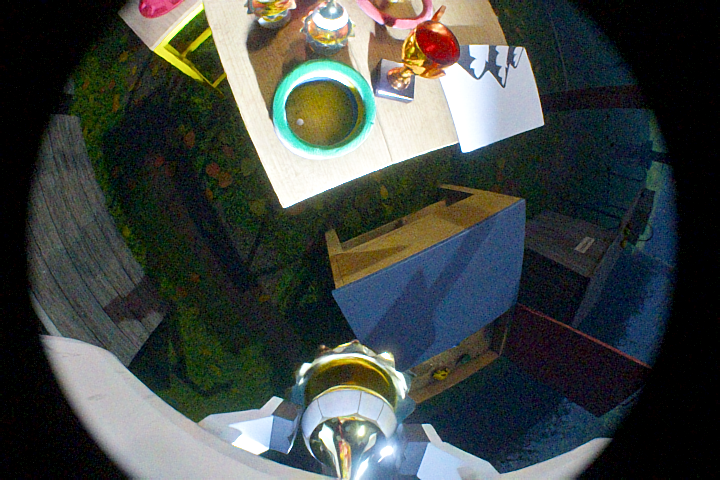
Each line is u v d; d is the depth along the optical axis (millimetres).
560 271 925
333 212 1090
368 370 98
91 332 431
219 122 798
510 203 623
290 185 293
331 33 194
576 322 906
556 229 1173
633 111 1480
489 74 261
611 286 2510
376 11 186
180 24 251
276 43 209
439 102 288
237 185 932
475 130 297
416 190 1141
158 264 955
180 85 663
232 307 1164
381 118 283
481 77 262
